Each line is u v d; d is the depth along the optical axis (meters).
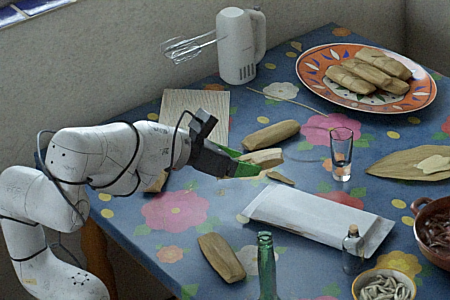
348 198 1.821
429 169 1.890
